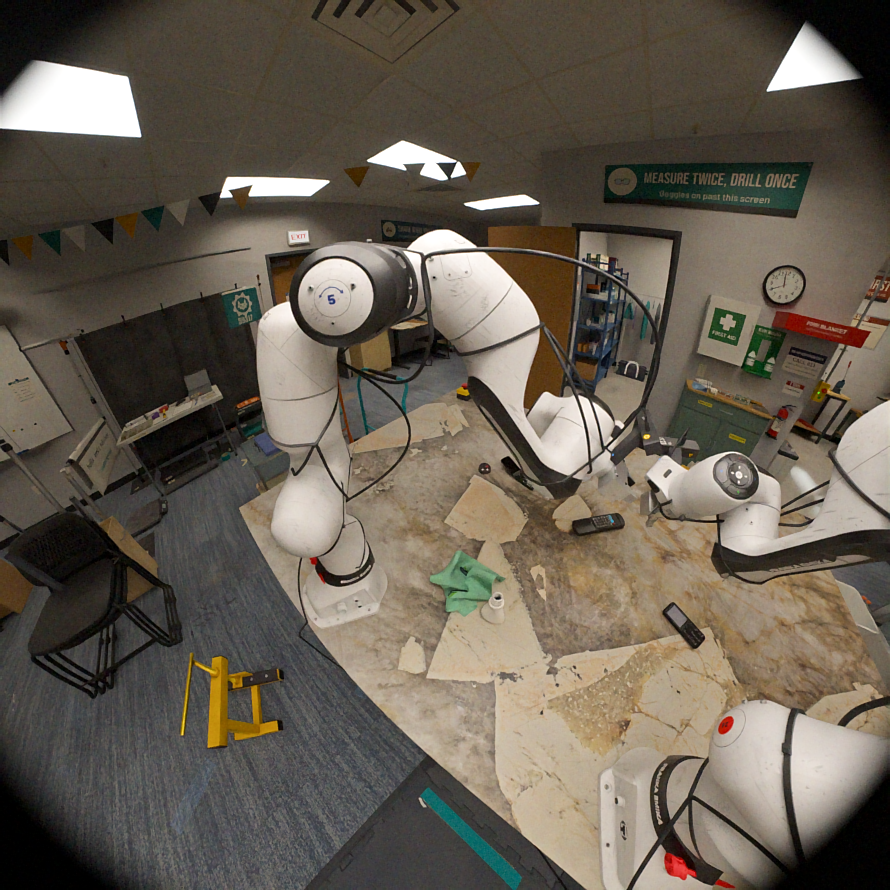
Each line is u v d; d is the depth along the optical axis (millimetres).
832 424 2280
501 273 269
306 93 885
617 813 198
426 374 4497
